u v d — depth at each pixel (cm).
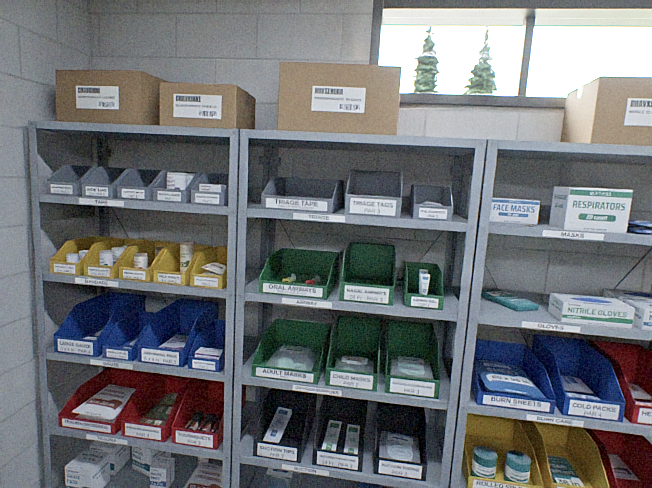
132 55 206.5
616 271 187.7
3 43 162.5
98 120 173.1
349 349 204.5
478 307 154.1
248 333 217.8
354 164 198.1
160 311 195.7
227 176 191.2
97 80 170.8
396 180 190.2
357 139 152.4
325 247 205.6
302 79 157.0
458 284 198.7
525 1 177.5
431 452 187.1
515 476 166.0
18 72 170.0
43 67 181.9
